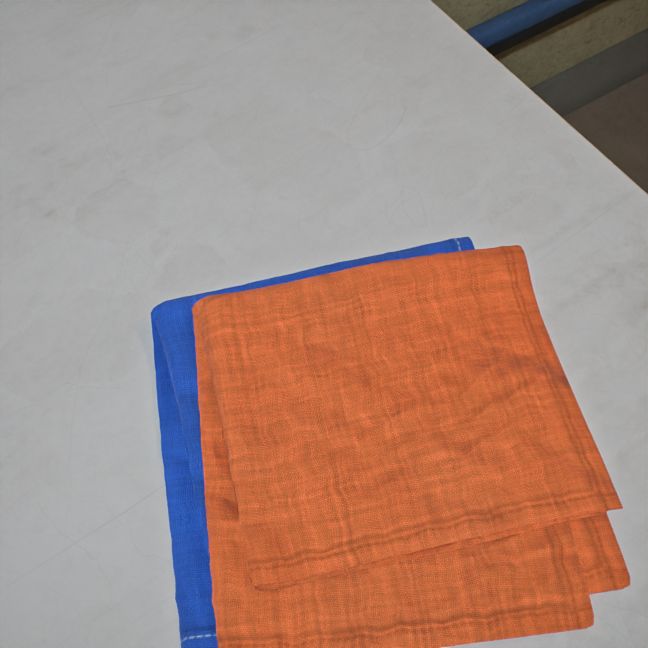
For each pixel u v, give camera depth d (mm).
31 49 476
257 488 315
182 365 349
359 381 341
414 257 365
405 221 395
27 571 317
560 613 295
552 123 422
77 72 463
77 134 438
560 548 305
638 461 325
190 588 306
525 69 1431
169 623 303
